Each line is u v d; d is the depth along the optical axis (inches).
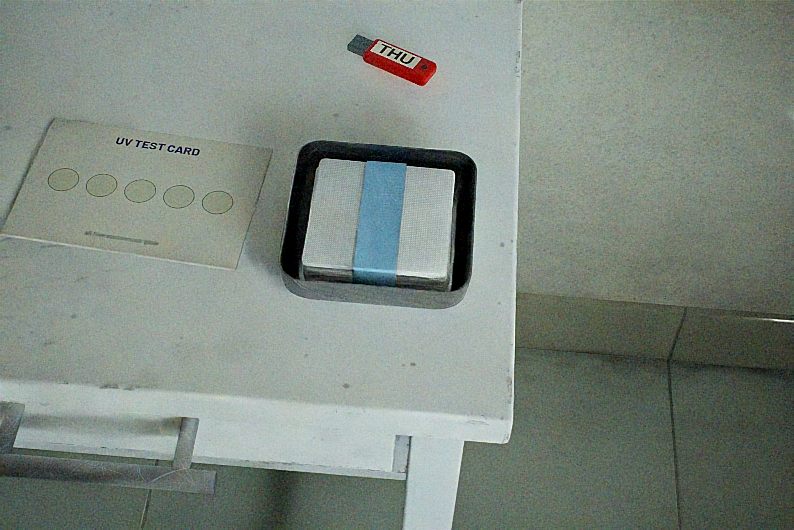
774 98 48.70
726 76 48.02
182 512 55.97
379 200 26.80
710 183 52.62
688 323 59.52
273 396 24.65
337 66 30.55
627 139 51.00
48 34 30.90
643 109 49.66
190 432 26.92
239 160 28.41
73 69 30.16
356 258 25.80
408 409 24.57
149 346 25.28
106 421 27.71
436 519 30.25
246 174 28.15
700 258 56.40
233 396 24.63
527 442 58.83
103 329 25.49
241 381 24.84
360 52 30.60
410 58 30.30
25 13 31.35
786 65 47.38
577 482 57.61
